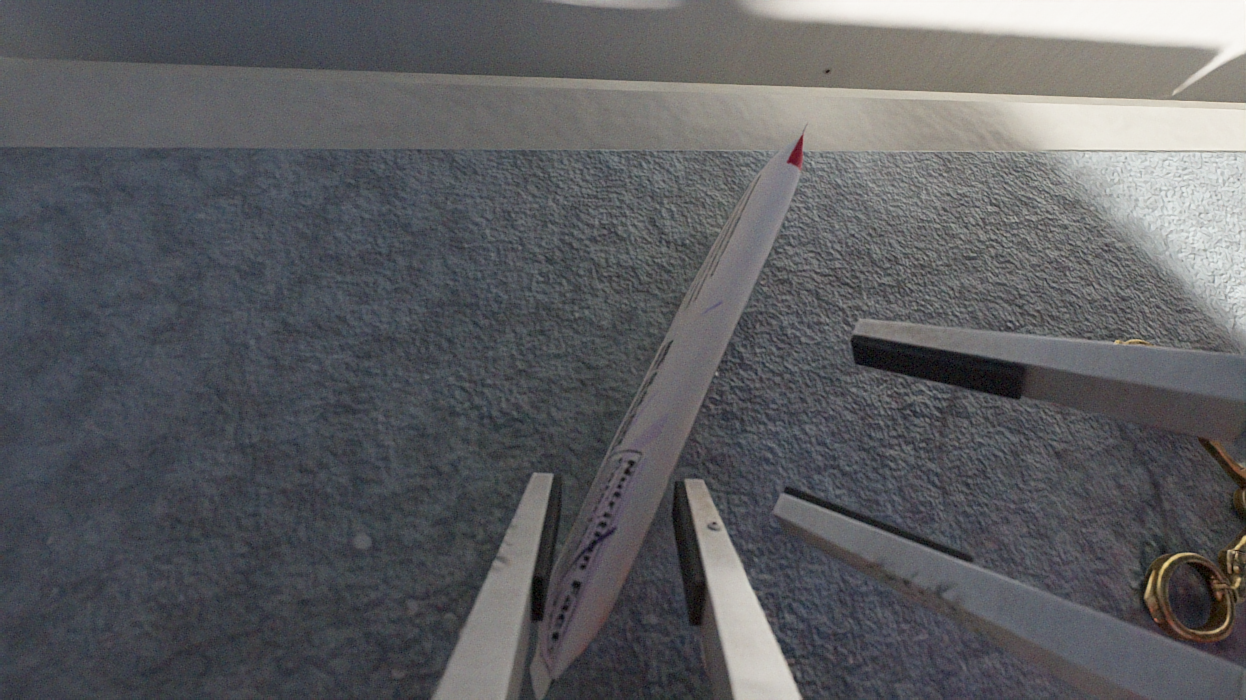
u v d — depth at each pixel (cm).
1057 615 8.0
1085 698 15.5
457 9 29.8
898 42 37.2
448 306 16.1
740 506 15.6
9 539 12.0
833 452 16.8
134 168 15.7
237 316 14.8
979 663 15.3
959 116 24.3
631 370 16.5
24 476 12.5
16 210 14.7
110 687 11.5
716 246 14.9
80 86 16.5
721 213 19.4
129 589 12.1
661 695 13.4
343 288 15.7
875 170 21.8
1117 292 22.0
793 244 19.5
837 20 34.7
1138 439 19.4
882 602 15.4
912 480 17.0
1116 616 16.7
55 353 13.6
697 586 9.3
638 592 14.2
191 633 12.1
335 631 12.6
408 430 14.6
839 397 17.6
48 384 13.3
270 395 14.2
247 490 13.3
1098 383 9.9
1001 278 21.0
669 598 14.3
